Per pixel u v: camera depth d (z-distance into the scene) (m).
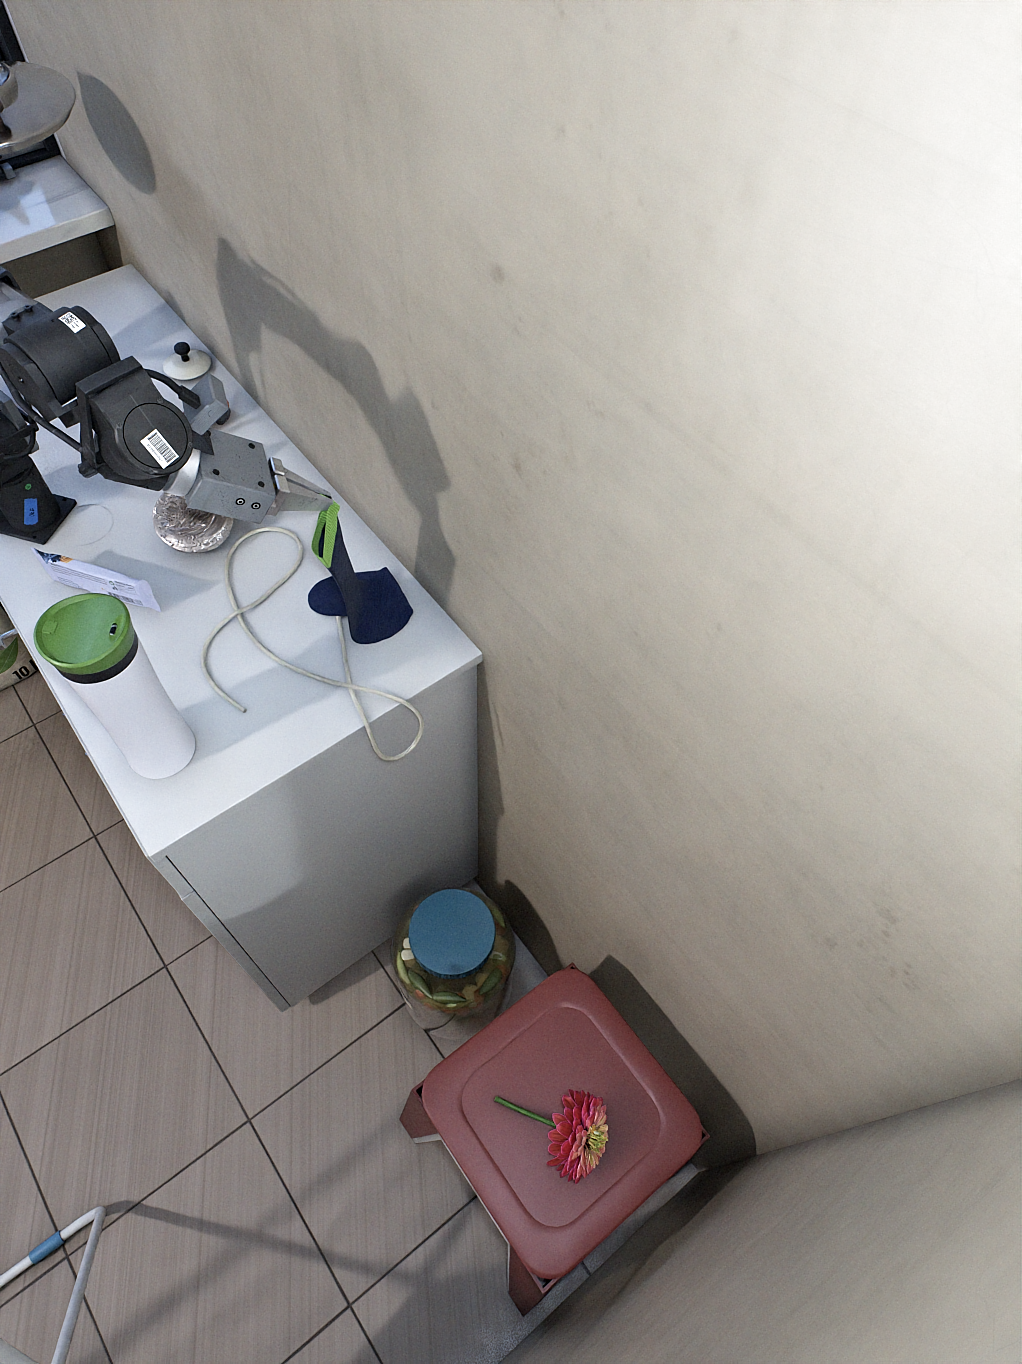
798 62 0.363
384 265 0.744
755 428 0.489
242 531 1.139
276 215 0.874
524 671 0.960
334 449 1.097
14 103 0.989
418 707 1.060
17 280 1.532
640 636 0.713
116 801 0.953
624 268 0.509
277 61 0.714
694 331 0.489
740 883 0.796
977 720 0.467
